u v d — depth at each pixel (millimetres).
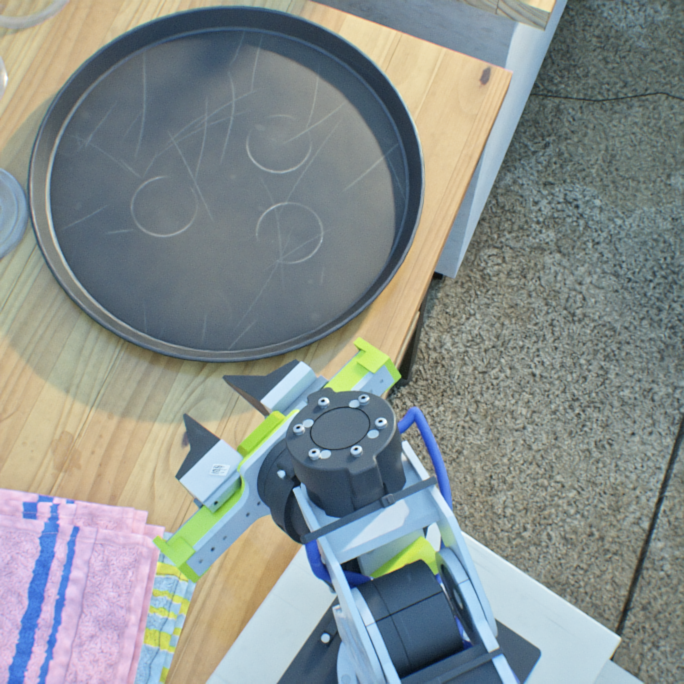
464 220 1664
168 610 980
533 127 2001
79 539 979
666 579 1768
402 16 1313
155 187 1110
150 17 1174
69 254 1088
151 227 1097
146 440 1040
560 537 1785
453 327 1888
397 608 701
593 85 2028
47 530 981
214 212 1102
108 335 1070
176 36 1161
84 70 1133
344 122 1133
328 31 1146
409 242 1078
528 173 1974
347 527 723
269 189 1110
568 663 945
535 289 1910
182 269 1084
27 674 936
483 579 965
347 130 1131
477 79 1156
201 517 828
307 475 716
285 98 1141
